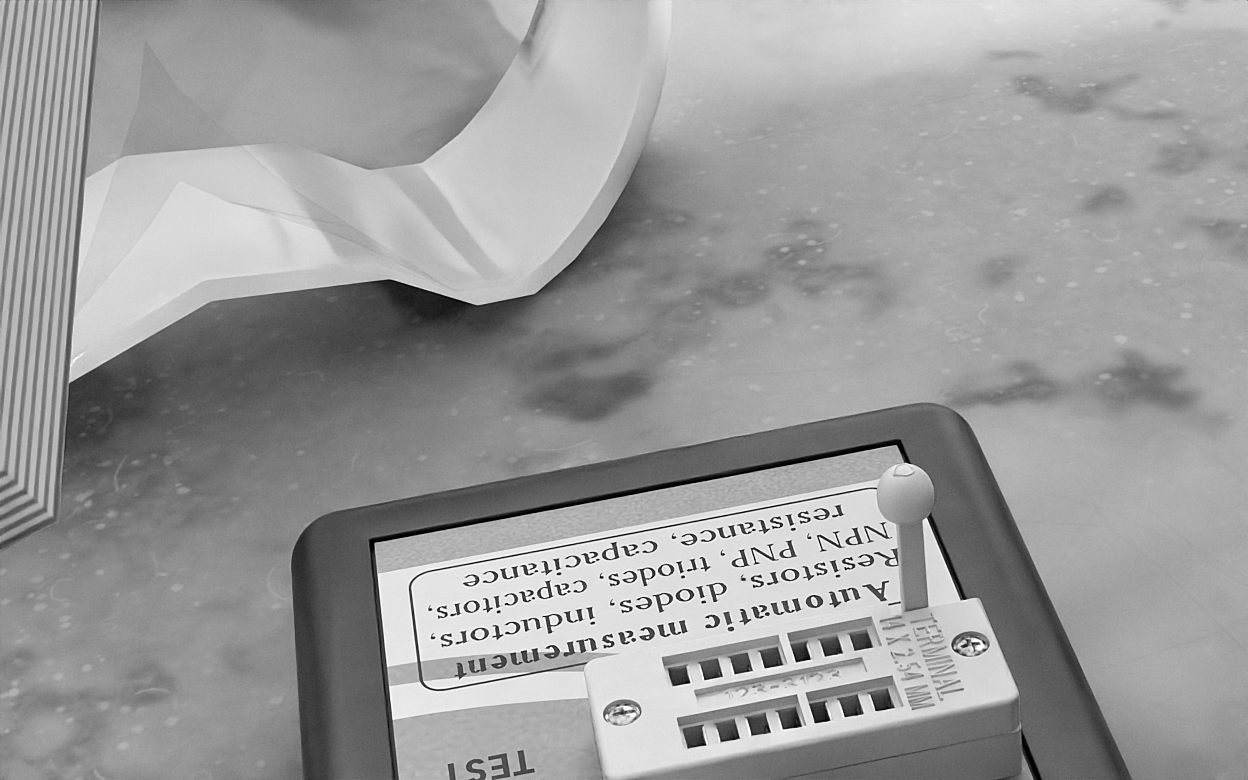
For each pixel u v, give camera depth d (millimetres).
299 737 247
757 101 347
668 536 227
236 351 309
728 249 315
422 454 285
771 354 294
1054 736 199
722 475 234
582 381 294
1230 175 316
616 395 291
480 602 223
